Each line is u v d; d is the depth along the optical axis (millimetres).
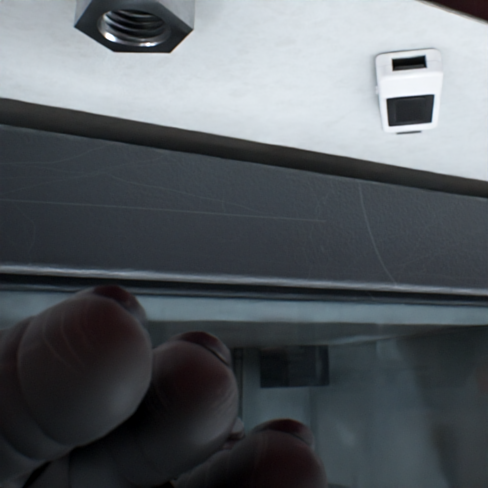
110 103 271
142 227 269
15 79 247
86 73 245
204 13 209
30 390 60
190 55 235
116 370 62
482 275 364
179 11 181
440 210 364
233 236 290
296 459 79
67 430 61
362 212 334
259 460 79
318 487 79
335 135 317
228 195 296
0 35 217
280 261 298
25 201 248
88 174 264
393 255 335
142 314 71
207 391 74
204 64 242
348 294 324
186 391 73
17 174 250
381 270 327
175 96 267
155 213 274
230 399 76
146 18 197
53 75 245
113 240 261
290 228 307
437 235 356
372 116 296
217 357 80
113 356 62
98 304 66
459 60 247
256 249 294
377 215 338
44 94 260
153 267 266
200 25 216
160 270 267
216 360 78
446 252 355
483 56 245
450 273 352
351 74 255
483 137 328
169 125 296
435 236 355
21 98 263
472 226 373
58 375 60
